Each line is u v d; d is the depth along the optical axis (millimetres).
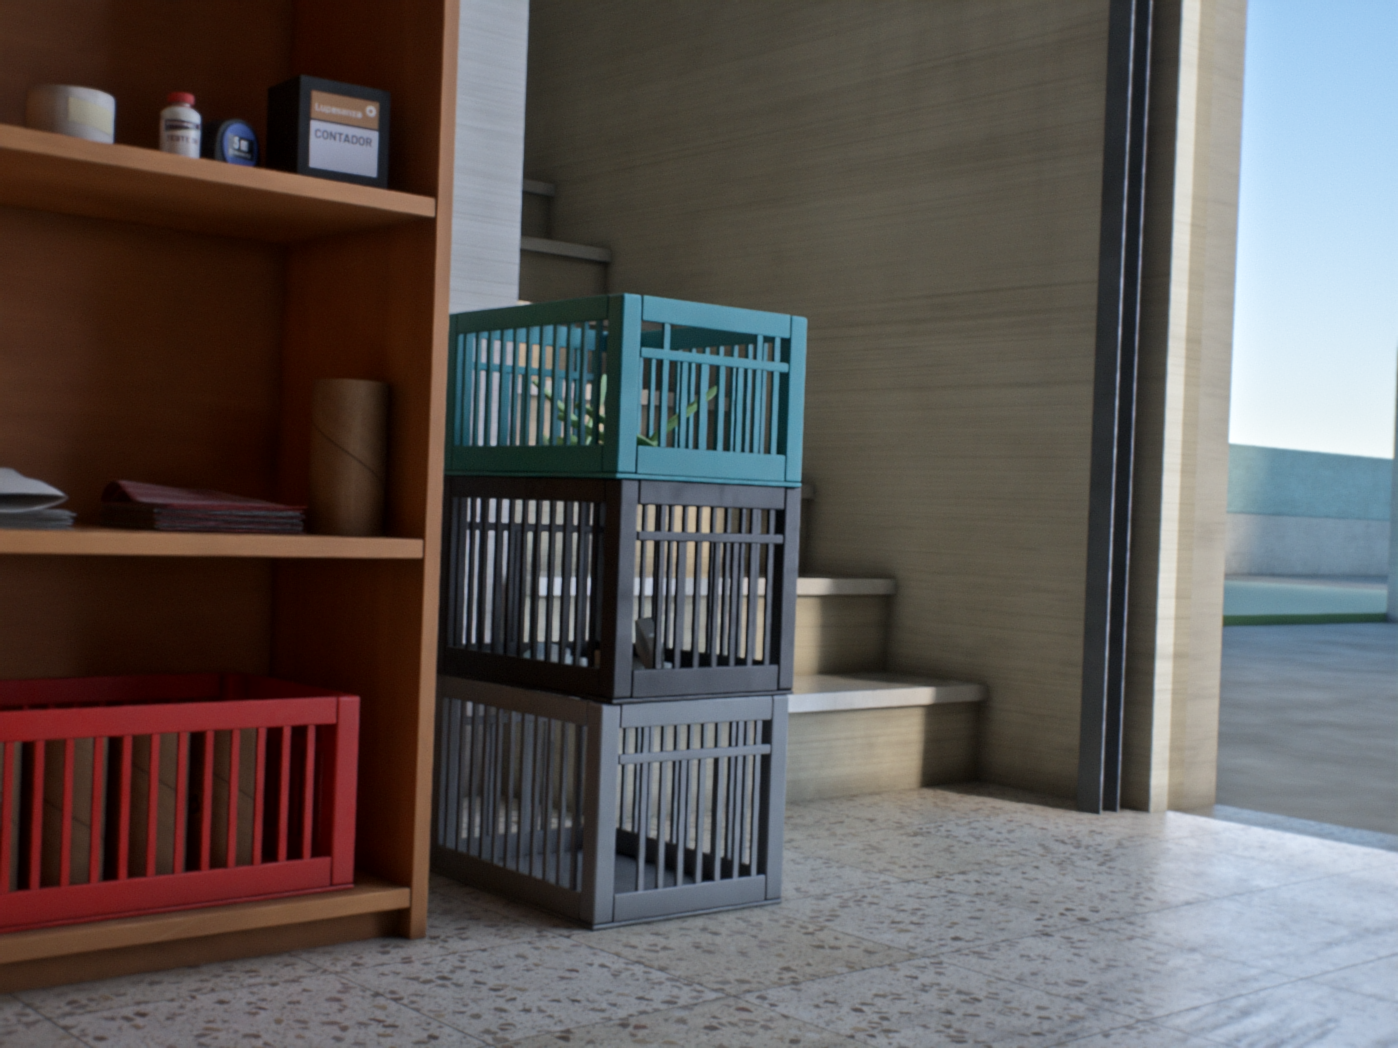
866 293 3677
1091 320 3239
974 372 3449
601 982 1871
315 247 2226
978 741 3420
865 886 2407
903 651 3574
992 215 3424
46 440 2099
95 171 1804
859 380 3687
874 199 3666
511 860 2462
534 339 2476
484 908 2191
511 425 2263
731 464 2201
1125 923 2245
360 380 2022
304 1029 1669
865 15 3698
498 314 2291
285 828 1945
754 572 2241
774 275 3893
